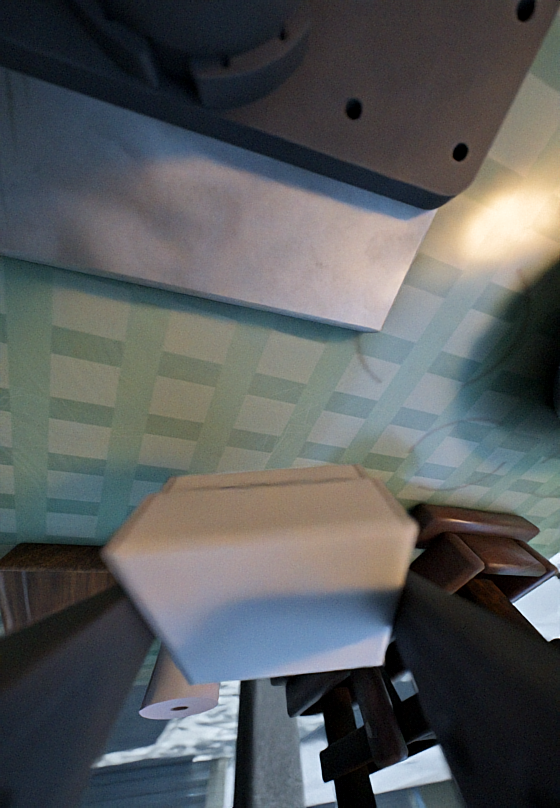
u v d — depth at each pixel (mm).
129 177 78
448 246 111
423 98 70
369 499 55
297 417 144
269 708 1506
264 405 138
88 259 86
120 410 129
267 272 95
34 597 186
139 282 95
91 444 137
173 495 60
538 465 190
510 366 144
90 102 70
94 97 69
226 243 89
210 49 55
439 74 68
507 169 100
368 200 88
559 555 1880
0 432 128
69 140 73
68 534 167
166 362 120
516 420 165
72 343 112
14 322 105
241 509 54
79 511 159
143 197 80
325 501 55
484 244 112
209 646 63
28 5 56
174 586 50
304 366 130
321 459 162
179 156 77
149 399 128
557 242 115
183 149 76
